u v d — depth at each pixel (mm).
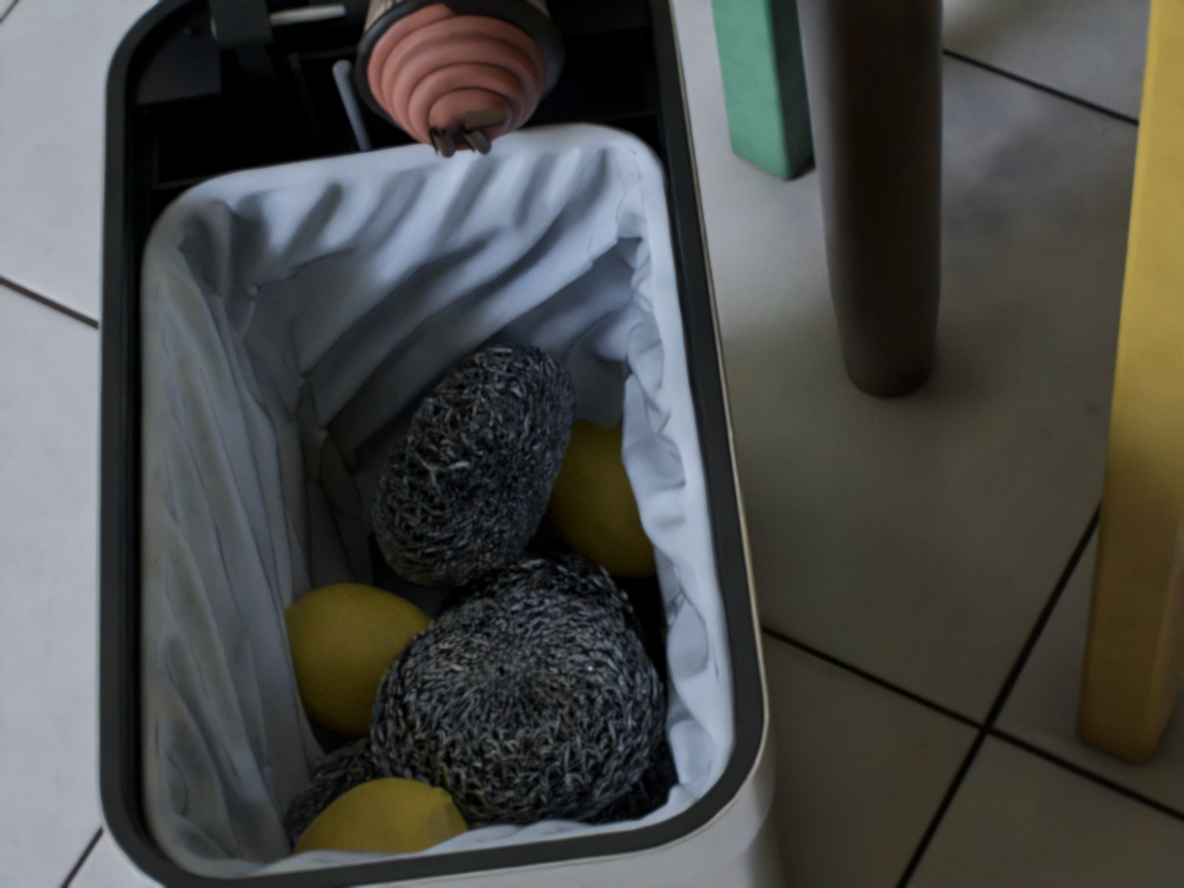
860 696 1057
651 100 814
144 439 767
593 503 922
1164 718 1008
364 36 770
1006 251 1158
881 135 942
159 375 780
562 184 815
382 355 886
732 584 701
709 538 725
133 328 785
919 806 1029
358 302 854
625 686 815
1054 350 1128
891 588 1080
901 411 1123
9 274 1226
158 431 770
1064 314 1137
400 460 864
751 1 1078
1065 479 1095
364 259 850
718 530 710
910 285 1041
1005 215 1168
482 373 877
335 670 854
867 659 1065
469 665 829
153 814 704
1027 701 1046
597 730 801
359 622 859
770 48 1101
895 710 1052
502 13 763
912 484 1104
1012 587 1073
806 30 910
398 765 814
